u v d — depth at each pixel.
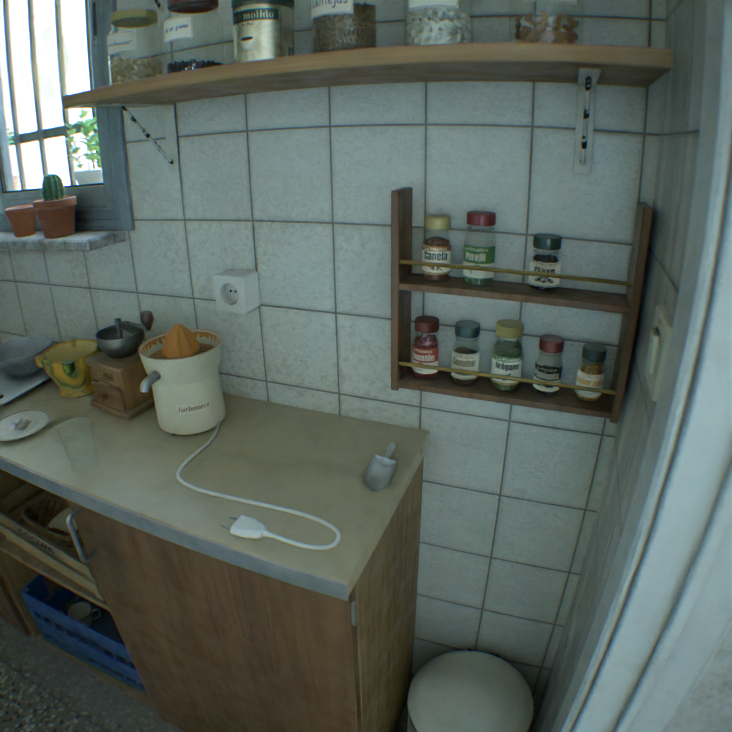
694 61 0.416
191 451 0.840
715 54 0.304
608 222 0.678
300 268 0.878
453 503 0.940
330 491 0.745
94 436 0.878
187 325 1.016
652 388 0.496
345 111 0.753
